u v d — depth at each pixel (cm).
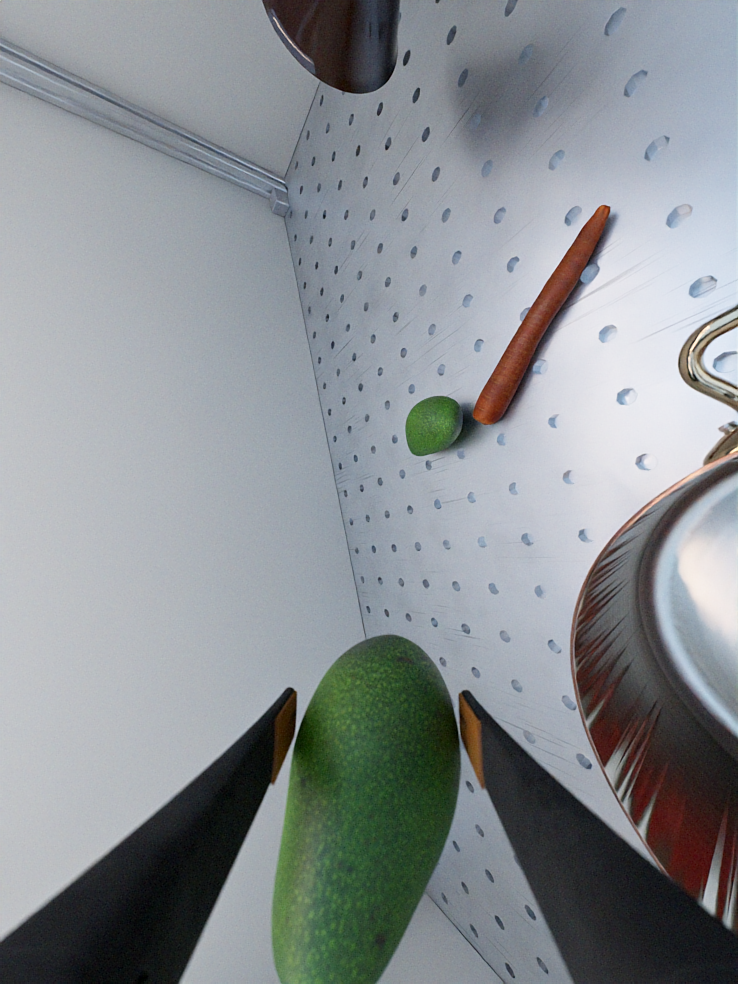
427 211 36.3
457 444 36.2
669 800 16.6
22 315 38.2
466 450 35.3
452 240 34.1
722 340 19.7
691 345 11.5
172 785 37.5
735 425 12.3
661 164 21.1
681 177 20.4
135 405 43.0
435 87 33.9
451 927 44.6
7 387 36.3
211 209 55.2
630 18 21.6
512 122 28.1
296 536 52.1
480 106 30.2
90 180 45.4
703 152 19.6
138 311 45.5
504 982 38.7
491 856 38.3
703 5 19.1
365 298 46.5
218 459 47.6
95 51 42.7
